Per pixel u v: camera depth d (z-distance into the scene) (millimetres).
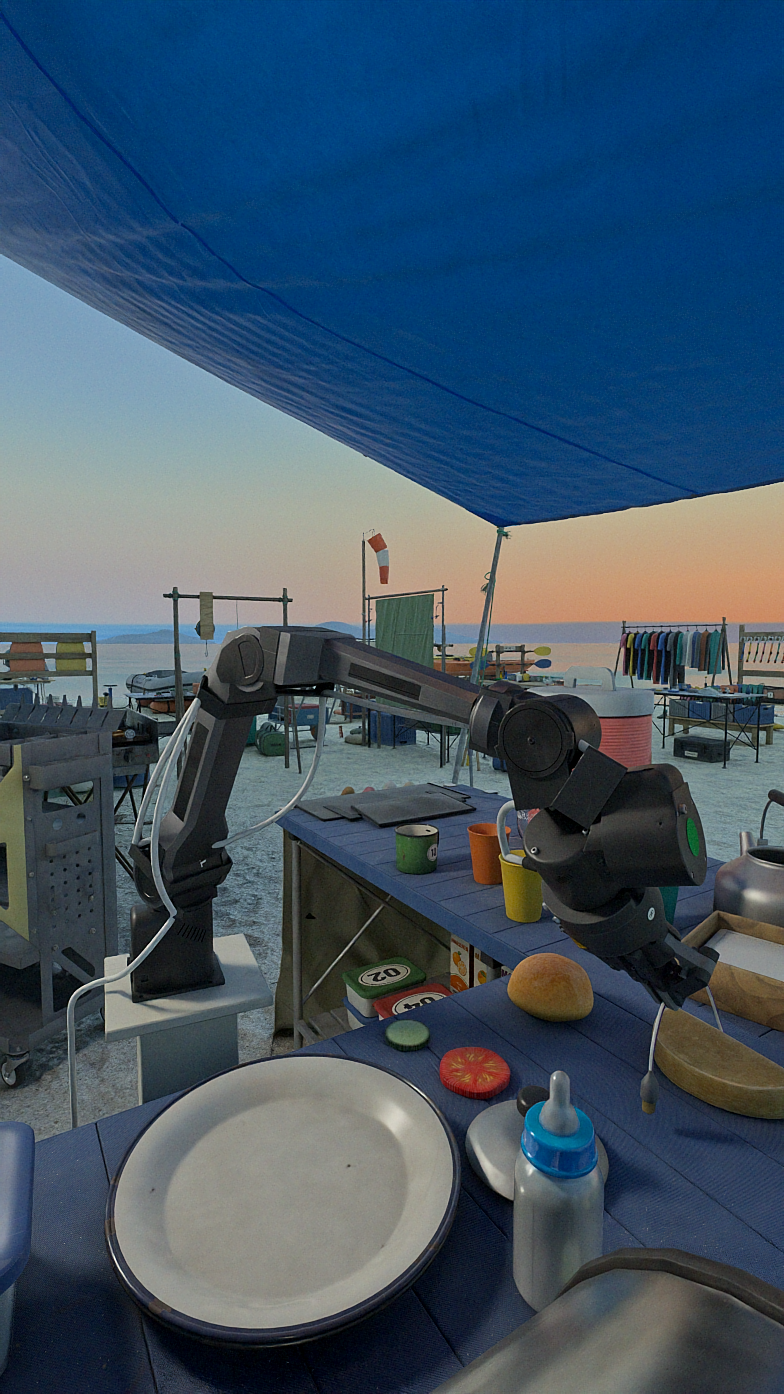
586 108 1068
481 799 1908
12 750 1905
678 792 401
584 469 2754
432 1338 372
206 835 698
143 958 667
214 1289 393
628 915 440
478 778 6412
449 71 1061
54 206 2002
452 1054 617
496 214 1335
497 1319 383
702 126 1055
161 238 1850
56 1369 357
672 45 948
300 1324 356
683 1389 209
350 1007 1718
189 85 1266
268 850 4188
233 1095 548
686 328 1582
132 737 2941
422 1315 385
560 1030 669
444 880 1257
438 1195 442
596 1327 244
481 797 1933
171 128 1398
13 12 1301
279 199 1469
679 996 525
